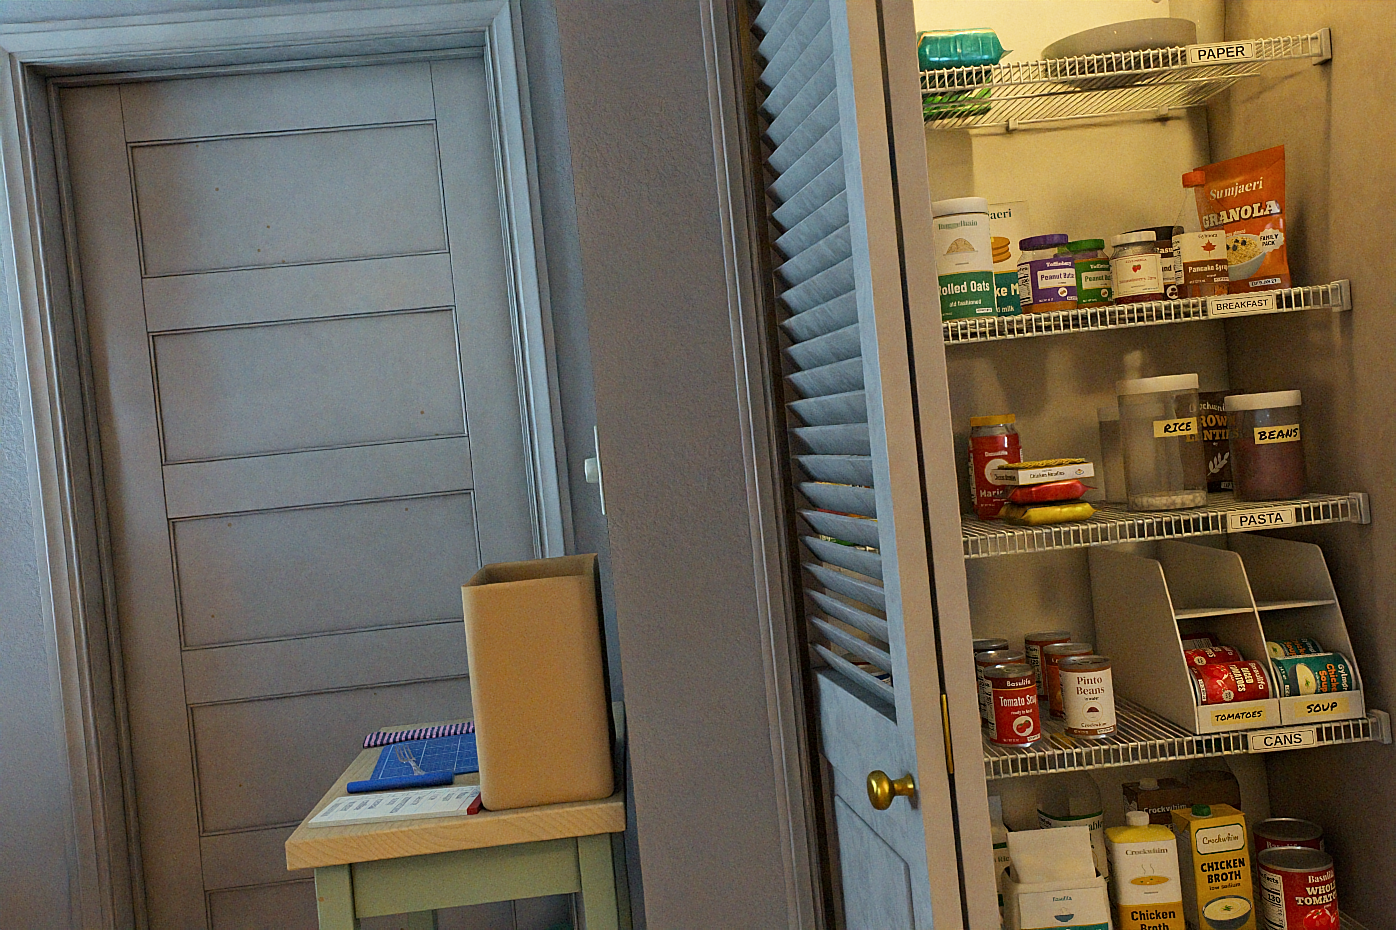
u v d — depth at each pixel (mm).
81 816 2347
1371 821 2006
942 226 1941
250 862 2486
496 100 2375
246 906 2497
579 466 2400
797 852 1505
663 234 1504
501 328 2497
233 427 2483
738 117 1498
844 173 1229
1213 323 2315
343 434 2494
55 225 2389
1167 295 2153
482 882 1577
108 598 2432
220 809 2492
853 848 1432
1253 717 1918
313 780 2500
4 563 2349
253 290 2472
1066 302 1946
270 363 2485
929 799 1162
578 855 1583
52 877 2361
